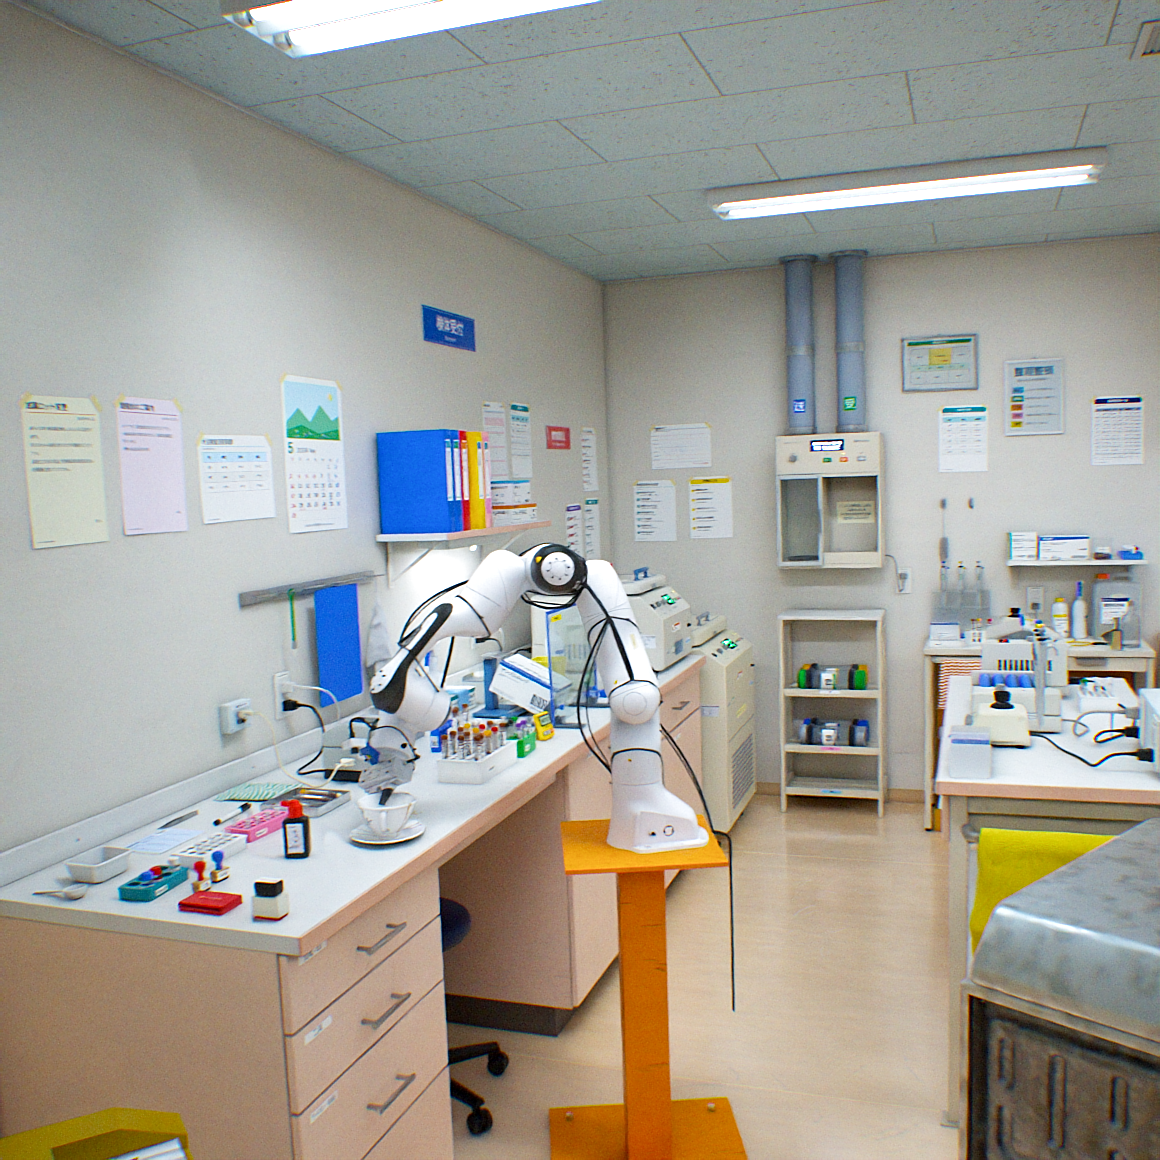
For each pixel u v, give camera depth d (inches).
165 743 100.33
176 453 101.82
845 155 136.36
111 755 93.92
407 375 143.71
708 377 214.26
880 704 199.04
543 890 124.20
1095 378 192.40
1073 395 193.82
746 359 211.58
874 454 196.08
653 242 184.04
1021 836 97.20
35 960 78.88
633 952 97.89
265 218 114.69
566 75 106.08
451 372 155.80
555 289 194.48
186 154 102.93
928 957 142.32
